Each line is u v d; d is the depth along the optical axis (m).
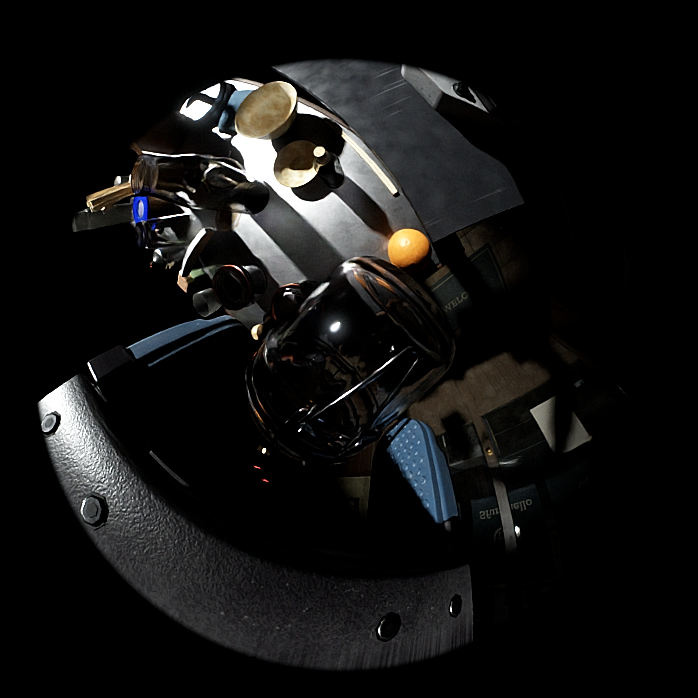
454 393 1.023
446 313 1.110
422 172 0.123
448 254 0.222
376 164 0.141
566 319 0.426
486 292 0.905
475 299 0.969
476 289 0.917
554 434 0.338
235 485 0.867
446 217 0.162
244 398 1.644
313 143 0.111
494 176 0.086
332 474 1.301
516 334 0.759
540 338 0.586
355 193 0.182
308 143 0.111
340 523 0.876
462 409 0.898
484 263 0.775
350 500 0.957
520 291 0.793
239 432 1.132
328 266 0.281
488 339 0.957
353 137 0.108
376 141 0.100
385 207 0.192
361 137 0.098
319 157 0.099
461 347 1.154
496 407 0.673
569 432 0.274
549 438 0.352
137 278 0.953
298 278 0.305
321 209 0.208
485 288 0.888
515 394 0.608
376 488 0.058
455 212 0.152
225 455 0.948
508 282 0.793
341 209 0.205
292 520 1.188
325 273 0.292
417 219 0.195
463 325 1.142
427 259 0.191
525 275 0.700
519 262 0.662
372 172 0.152
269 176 0.161
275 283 0.317
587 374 0.985
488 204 0.123
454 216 0.157
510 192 0.091
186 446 0.936
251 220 0.222
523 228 0.492
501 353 0.812
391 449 0.068
